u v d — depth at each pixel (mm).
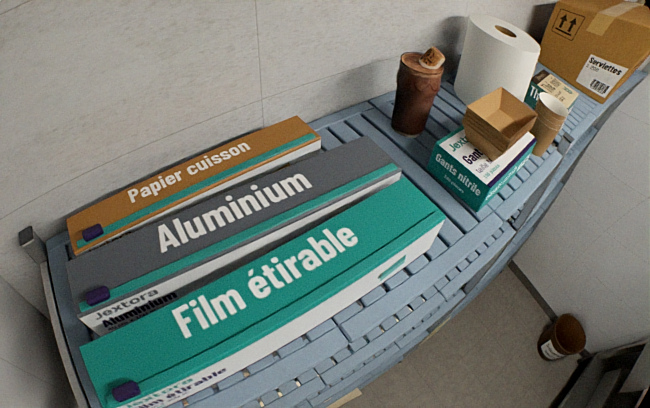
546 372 1708
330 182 486
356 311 456
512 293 2158
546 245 1885
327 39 599
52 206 529
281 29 539
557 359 1748
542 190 738
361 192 486
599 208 1397
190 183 516
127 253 426
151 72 479
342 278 390
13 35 318
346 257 412
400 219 442
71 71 407
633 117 1108
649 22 651
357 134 676
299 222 460
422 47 741
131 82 472
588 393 1426
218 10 463
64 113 442
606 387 1373
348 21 591
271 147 556
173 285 421
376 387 1879
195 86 535
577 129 700
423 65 567
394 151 644
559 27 805
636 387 1085
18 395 386
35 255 519
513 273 2261
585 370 1515
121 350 346
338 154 519
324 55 622
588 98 812
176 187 512
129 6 391
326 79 667
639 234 1237
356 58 667
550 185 975
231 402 385
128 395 300
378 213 449
